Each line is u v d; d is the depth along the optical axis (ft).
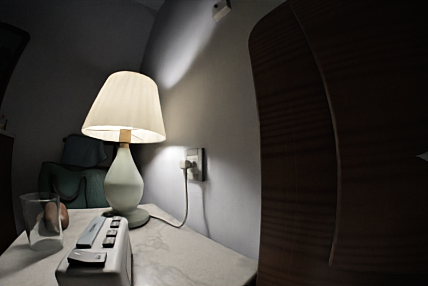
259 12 0.757
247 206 0.738
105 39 3.073
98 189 1.755
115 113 0.823
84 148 2.383
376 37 0.189
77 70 2.574
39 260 0.253
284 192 0.415
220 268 0.530
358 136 0.255
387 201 0.181
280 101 0.453
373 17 0.178
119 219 0.558
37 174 1.790
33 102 1.768
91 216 0.931
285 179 0.419
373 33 0.193
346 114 0.279
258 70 0.525
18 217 1.220
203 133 1.083
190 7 1.708
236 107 0.864
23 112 1.583
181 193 1.250
